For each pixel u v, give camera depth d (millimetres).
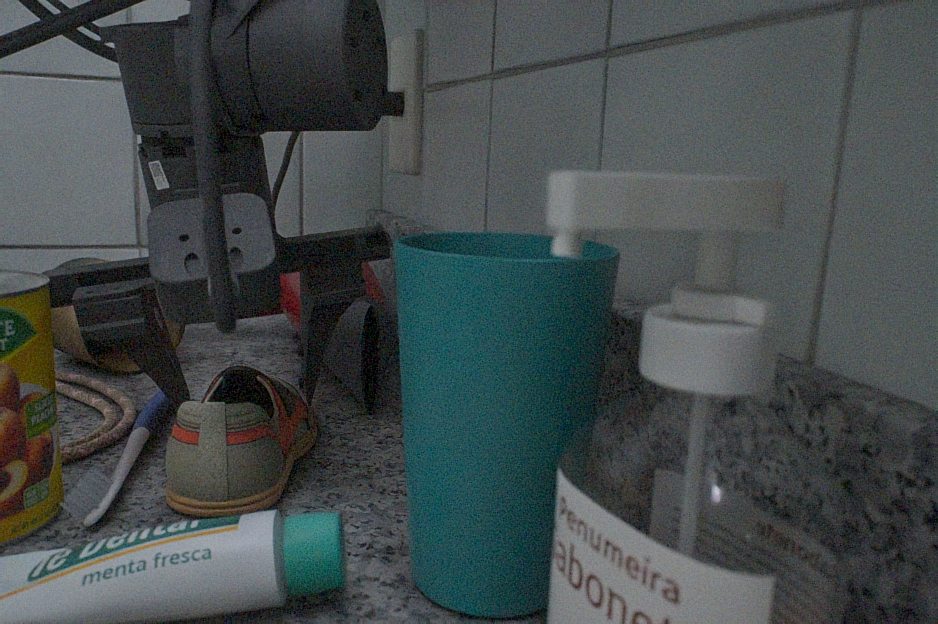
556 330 250
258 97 330
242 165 361
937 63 212
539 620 279
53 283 373
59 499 341
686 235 321
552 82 433
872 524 209
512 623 276
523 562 271
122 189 733
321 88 322
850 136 240
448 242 310
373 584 297
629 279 363
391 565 311
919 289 219
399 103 686
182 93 337
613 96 372
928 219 216
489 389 252
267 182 383
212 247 250
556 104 429
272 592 264
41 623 250
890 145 227
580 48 401
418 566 287
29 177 705
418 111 670
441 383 258
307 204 793
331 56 315
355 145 797
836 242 246
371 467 405
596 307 258
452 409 258
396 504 365
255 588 262
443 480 267
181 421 340
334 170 795
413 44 659
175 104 338
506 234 317
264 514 276
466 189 571
